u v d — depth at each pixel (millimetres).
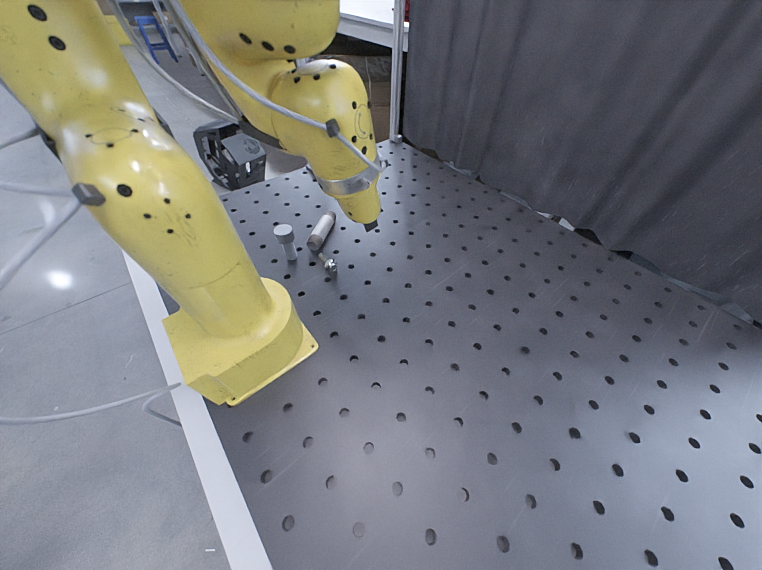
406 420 333
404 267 497
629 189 496
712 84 371
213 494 284
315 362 376
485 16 516
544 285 479
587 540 268
